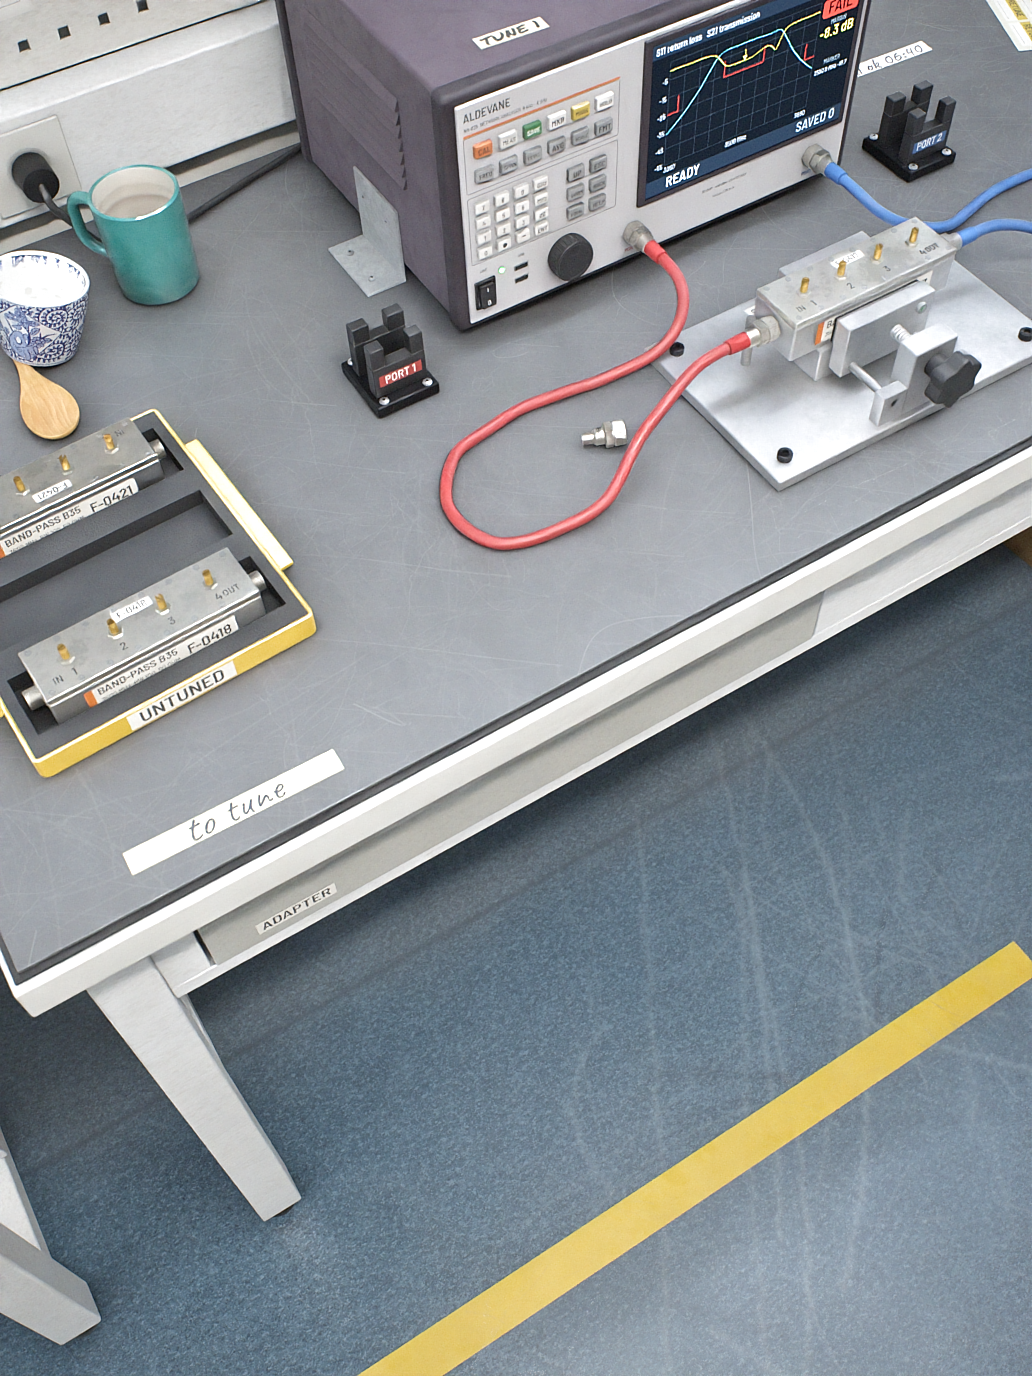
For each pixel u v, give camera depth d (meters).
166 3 1.245
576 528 1.076
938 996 1.732
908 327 1.128
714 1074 1.685
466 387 1.171
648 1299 1.542
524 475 1.110
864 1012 1.724
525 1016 1.735
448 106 1.009
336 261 1.272
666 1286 1.549
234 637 0.997
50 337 1.160
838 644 2.049
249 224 1.307
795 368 1.154
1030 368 1.162
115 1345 1.533
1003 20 1.463
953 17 1.470
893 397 1.090
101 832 0.935
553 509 1.088
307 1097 1.685
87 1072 1.712
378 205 1.215
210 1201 1.618
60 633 0.973
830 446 1.101
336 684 0.999
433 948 1.792
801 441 1.106
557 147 1.083
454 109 1.013
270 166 1.345
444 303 1.193
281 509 1.098
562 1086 1.683
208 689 0.994
